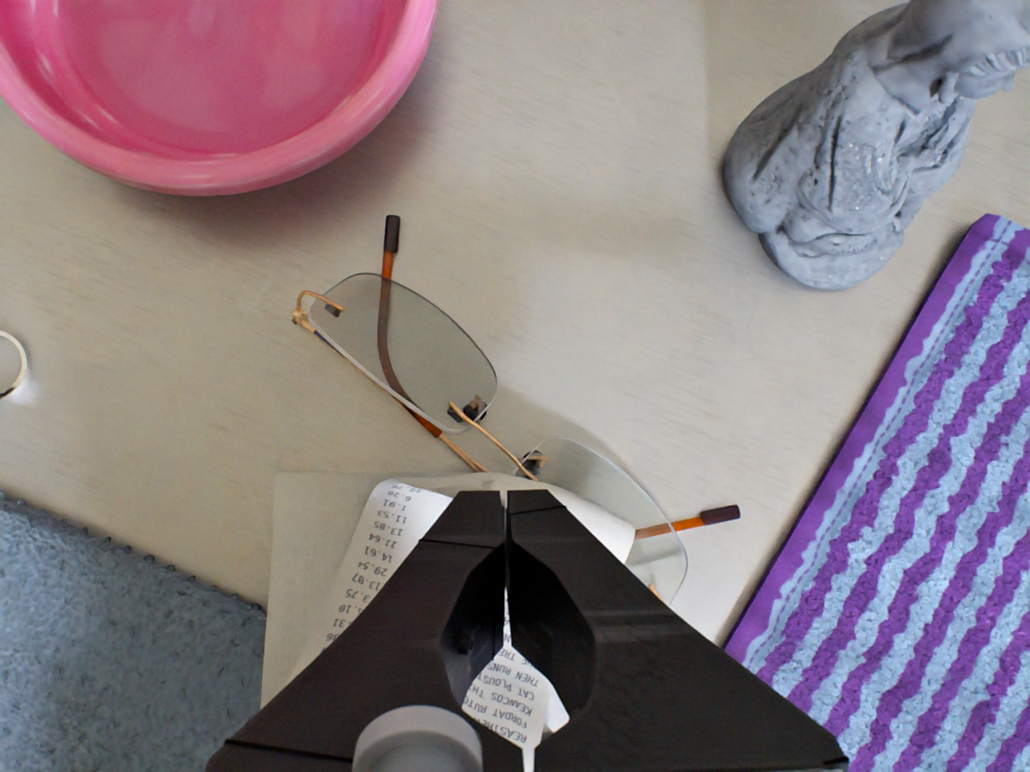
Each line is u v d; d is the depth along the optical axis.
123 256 0.242
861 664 0.232
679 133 0.252
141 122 0.237
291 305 0.242
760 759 0.114
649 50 0.255
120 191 0.244
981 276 0.244
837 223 0.220
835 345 0.246
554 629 0.158
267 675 0.220
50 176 0.244
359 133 0.222
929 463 0.239
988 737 0.230
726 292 0.247
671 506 0.239
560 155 0.250
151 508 0.234
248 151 0.236
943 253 0.250
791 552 0.235
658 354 0.244
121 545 0.232
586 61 0.253
